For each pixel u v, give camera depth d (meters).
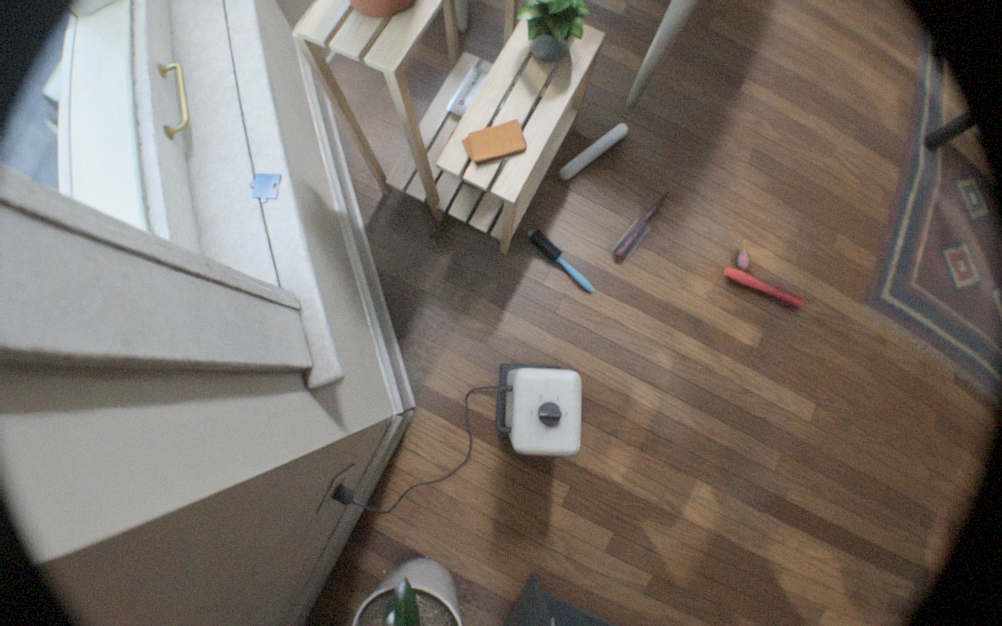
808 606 1.141
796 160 1.314
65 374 0.230
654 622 1.141
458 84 1.211
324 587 1.152
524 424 0.820
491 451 1.201
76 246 0.242
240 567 0.478
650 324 1.247
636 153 1.313
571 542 1.170
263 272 0.599
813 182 1.305
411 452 1.200
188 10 0.657
